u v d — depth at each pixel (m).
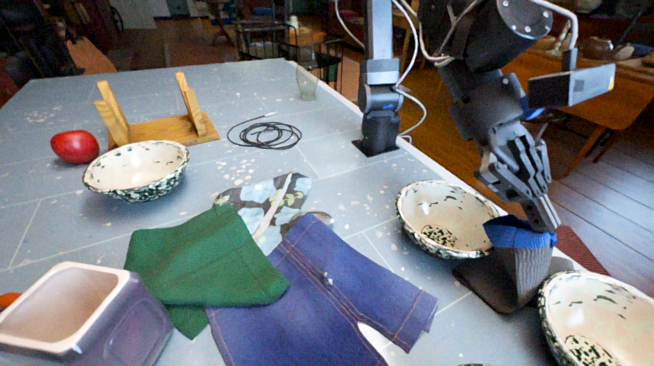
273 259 0.369
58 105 0.754
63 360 0.188
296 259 0.359
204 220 0.420
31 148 0.581
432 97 3.225
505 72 2.141
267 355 0.286
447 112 2.885
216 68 1.082
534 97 0.218
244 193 0.468
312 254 0.354
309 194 0.499
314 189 0.511
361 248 0.407
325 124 0.729
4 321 0.206
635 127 2.779
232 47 4.755
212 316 0.314
